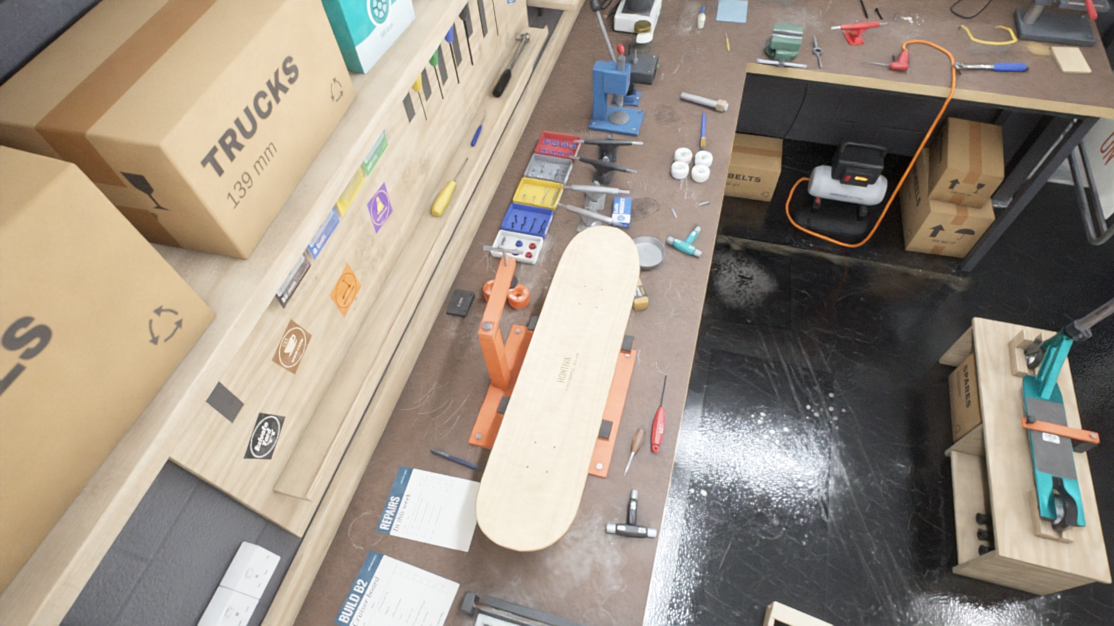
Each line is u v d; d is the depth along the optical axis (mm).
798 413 2389
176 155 479
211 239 562
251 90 544
